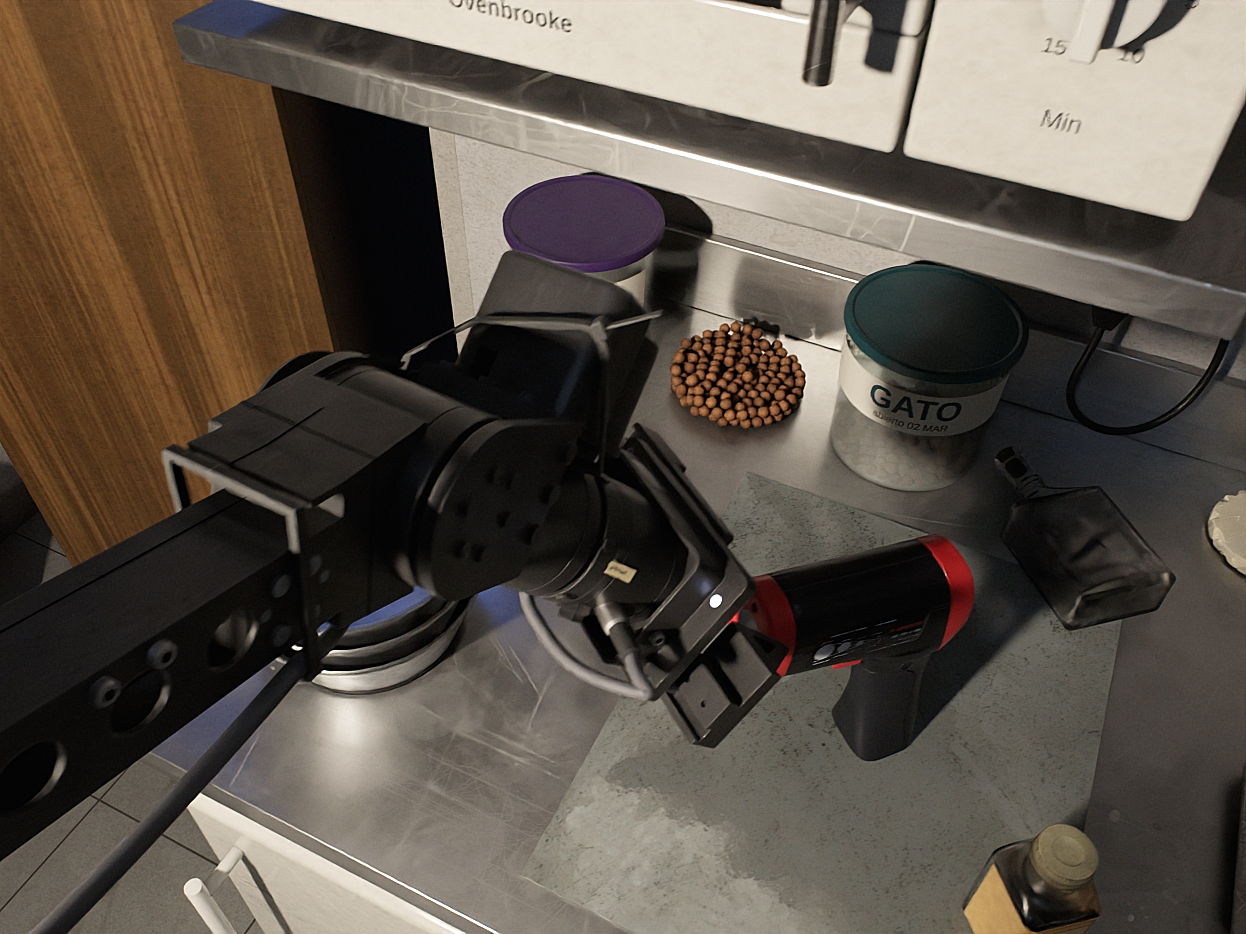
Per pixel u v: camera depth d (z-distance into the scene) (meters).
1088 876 0.516
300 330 1.110
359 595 0.299
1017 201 0.429
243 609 0.259
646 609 0.444
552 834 0.636
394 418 0.297
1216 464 0.869
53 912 0.219
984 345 0.770
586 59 0.459
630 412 0.408
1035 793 0.659
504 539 0.336
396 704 0.699
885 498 0.837
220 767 0.253
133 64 0.908
